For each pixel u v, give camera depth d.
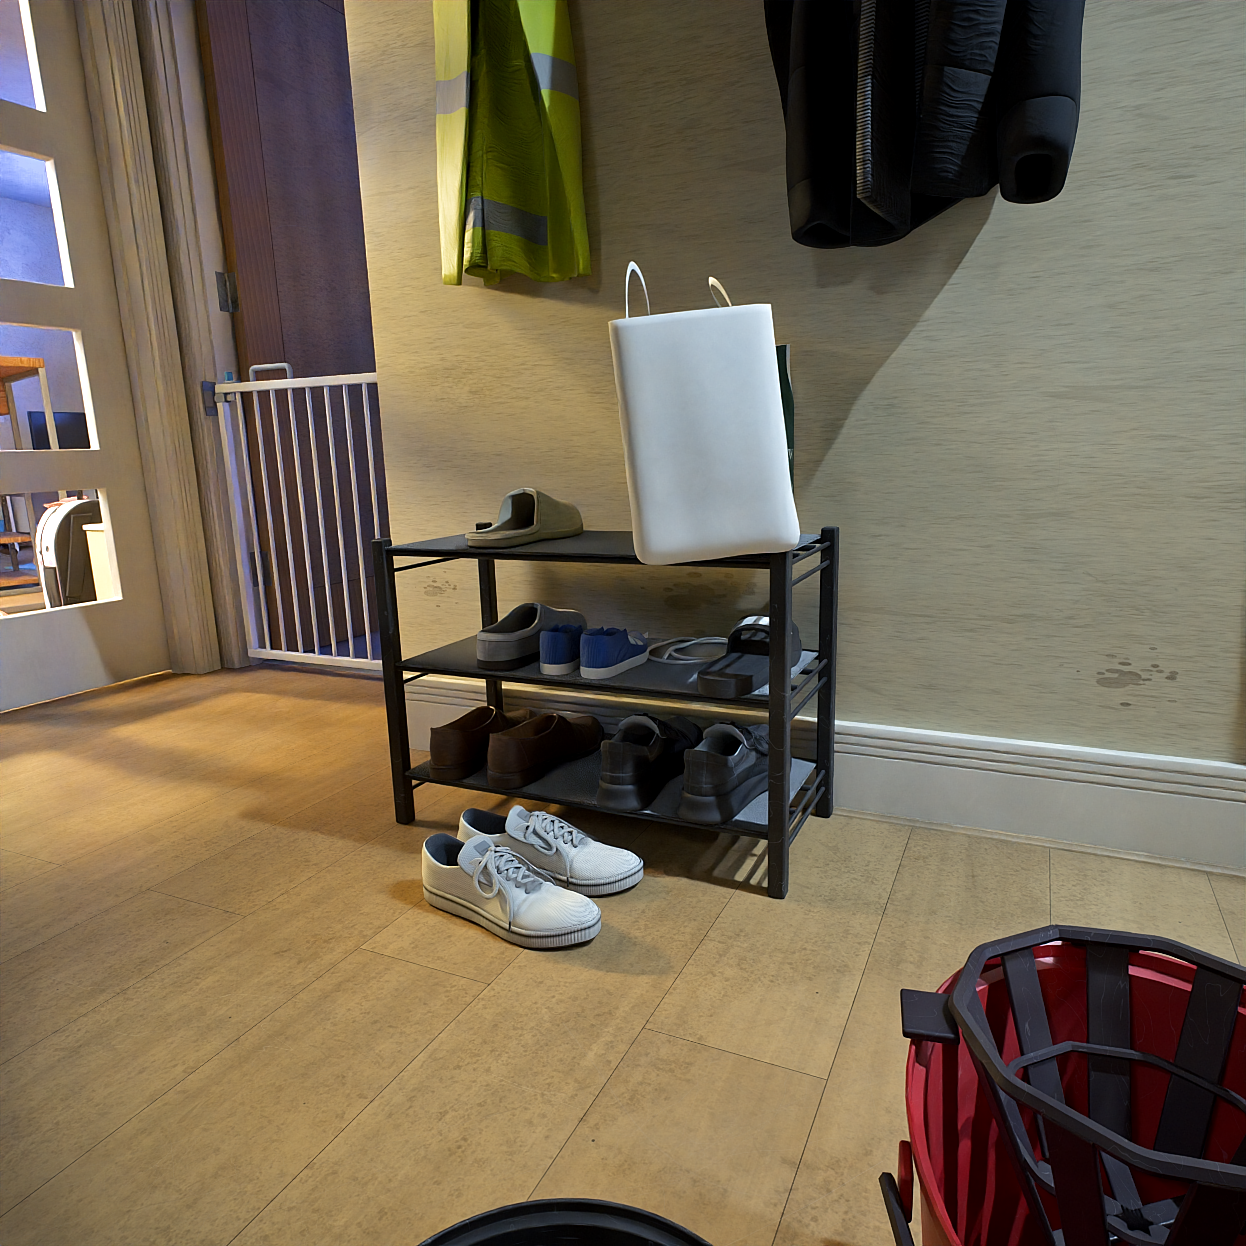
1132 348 1.127
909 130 1.074
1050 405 1.179
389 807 1.481
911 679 1.332
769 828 1.133
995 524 1.238
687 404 1.003
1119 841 1.236
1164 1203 0.501
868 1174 0.718
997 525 1.237
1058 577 1.217
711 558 1.043
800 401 1.319
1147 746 1.213
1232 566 1.129
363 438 2.787
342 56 2.604
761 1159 0.735
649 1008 0.935
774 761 1.110
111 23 2.091
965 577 1.269
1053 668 1.244
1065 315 1.151
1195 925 1.063
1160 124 1.069
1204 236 1.073
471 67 1.321
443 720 1.721
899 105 1.048
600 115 1.361
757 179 1.281
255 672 2.428
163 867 1.290
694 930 1.081
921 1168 0.401
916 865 1.229
